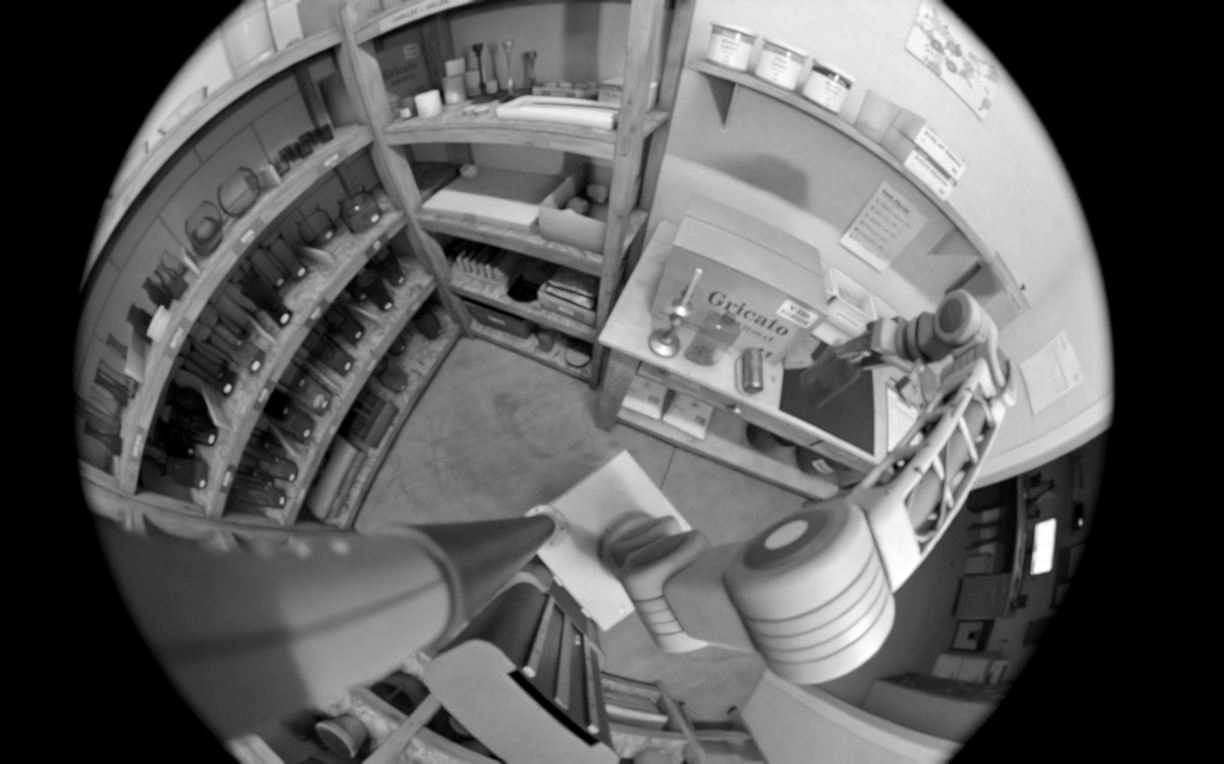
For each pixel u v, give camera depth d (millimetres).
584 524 579
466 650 174
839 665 79
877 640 76
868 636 79
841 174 546
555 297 1190
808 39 263
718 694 957
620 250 788
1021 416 297
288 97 346
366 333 1101
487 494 1392
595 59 545
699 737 642
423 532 92
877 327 305
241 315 632
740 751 633
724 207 659
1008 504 871
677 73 484
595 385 1581
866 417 705
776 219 797
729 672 1018
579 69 587
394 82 528
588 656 312
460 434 1509
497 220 854
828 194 623
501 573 138
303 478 827
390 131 566
